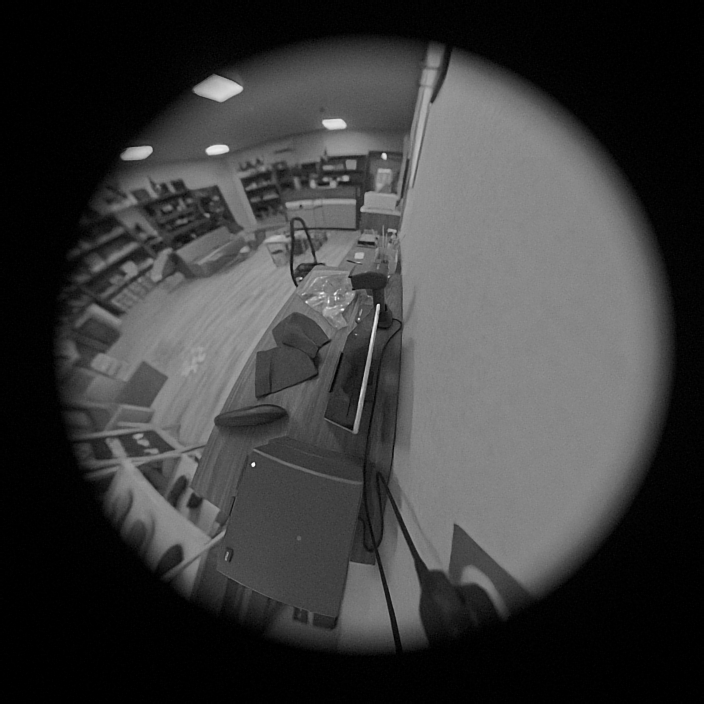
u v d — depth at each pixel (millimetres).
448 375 142
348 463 200
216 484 188
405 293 501
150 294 1941
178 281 2162
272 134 1937
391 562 109
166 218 1290
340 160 2816
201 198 2515
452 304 156
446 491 88
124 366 908
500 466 55
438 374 166
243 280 1982
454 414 115
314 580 71
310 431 279
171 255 1643
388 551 129
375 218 1449
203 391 973
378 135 2199
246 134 1630
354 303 509
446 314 169
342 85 802
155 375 966
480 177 92
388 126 1926
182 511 357
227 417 241
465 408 102
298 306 494
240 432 259
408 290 451
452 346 145
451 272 164
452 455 99
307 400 317
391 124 1824
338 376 315
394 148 2417
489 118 59
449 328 157
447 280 175
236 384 322
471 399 98
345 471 165
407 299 448
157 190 989
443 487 94
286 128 1797
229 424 240
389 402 324
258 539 89
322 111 1330
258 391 307
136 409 631
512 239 68
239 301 1670
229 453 229
